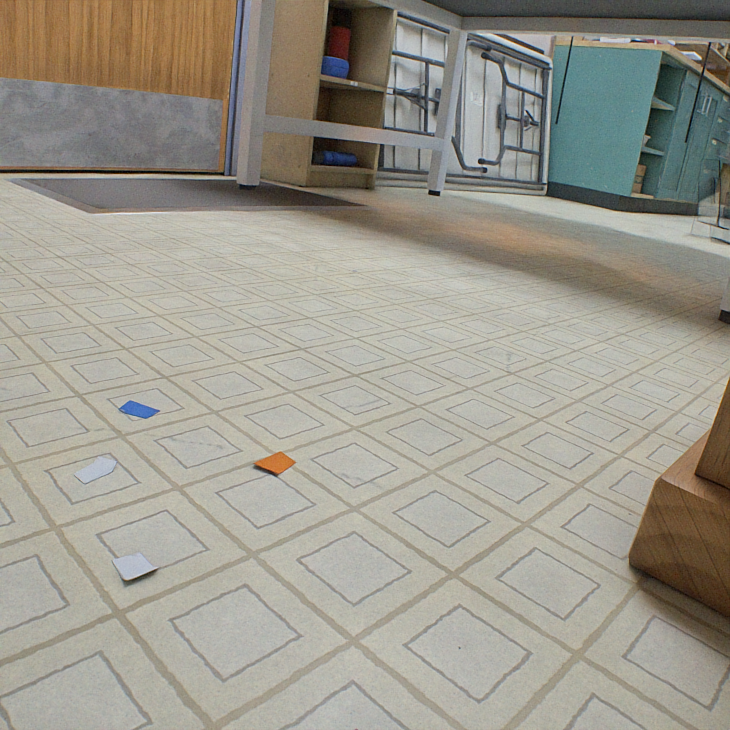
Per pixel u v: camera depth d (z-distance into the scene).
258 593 0.281
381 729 0.220
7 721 0.200
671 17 1.661
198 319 0.640
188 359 0.536
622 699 0.243
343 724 0.220
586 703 0.240
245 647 0.250
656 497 0.312
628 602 0.302
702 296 1.165
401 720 0.225
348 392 0.512
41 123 1.664
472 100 2.840
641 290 1.123
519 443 0.462
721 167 4.174
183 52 1.885
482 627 0.277
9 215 1.067
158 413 0.435
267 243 1.067
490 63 2.869
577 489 0.407
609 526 0.368
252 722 0.216
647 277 1.278
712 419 0.556
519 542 0.344
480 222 1.764
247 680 0.234
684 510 0.302
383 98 2.167
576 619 0.288
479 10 2.007
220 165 2.136
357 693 0.235
